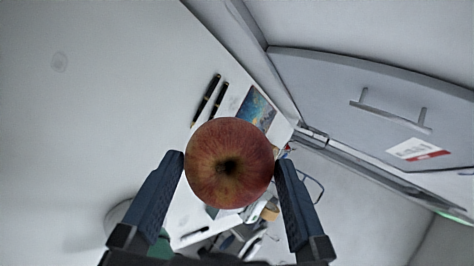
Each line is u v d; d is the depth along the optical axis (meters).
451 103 0.136
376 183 1.629
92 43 0.157
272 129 0.677
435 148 0.245
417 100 0.181
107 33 0.166
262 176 0.088
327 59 0.244
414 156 0.349
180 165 0.097
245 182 0.085
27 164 0.132
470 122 0.130
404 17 0.118
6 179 0.110
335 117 0.463
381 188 1.578
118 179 0.256
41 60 0.118
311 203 0.072
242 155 0.087
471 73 0.103
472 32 0.074
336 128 0.560
